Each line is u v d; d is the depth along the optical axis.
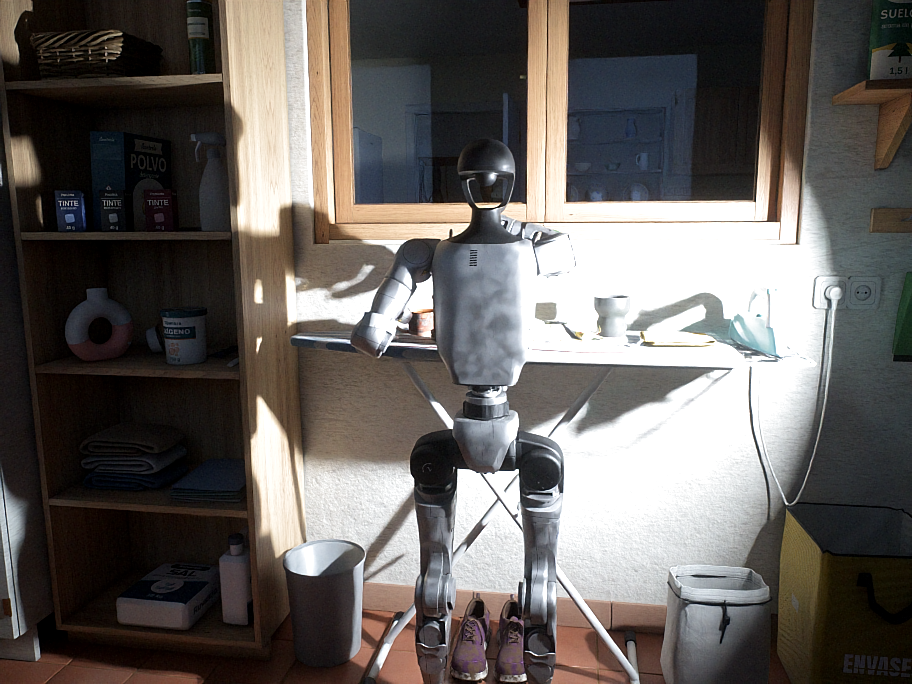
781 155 1.865
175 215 1.837
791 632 1.814
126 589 2.174
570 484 2.045
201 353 1.894
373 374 2.085
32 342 1.860
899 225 1.785
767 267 1.865
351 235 2.049
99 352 1.922
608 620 2.083
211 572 2.116
